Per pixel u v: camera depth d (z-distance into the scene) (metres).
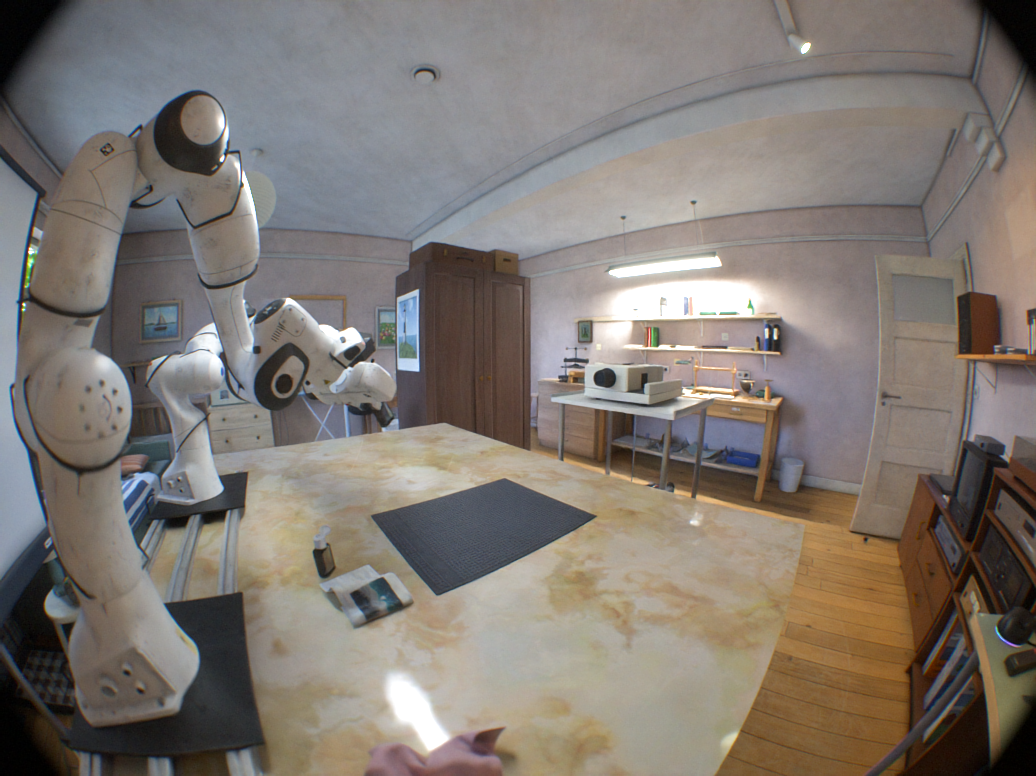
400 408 2.598
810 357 2.501
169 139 0.158
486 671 0.343
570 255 4.692
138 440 2.006
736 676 0.279
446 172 2.459
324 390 0.623
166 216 1.855
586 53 1.132
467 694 0.303
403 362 2.461
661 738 0.220
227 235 0.312
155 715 0.094
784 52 0.743
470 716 0.270
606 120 1.720
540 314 5.265
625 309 4.114
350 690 0.279
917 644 0.459
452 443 1.449
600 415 3.726
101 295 0.153
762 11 0.565
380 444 1.401
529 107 1.632
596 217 3.505
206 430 0.665
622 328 4.178
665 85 1.286
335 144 1.783
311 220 3.045
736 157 1.851
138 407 2.031
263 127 1.340
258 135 1.398
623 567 0.572
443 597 0.493
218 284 0.349
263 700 0.218
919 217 1.339
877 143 0.992
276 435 3.319
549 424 4.333
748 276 2.898
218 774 0.090
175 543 0.456
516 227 3.916
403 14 0.817
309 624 0.377
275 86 1.034
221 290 0.368
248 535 0.577
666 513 0.774
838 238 2.080
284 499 0.789
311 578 0.489
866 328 2.019
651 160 1.833
